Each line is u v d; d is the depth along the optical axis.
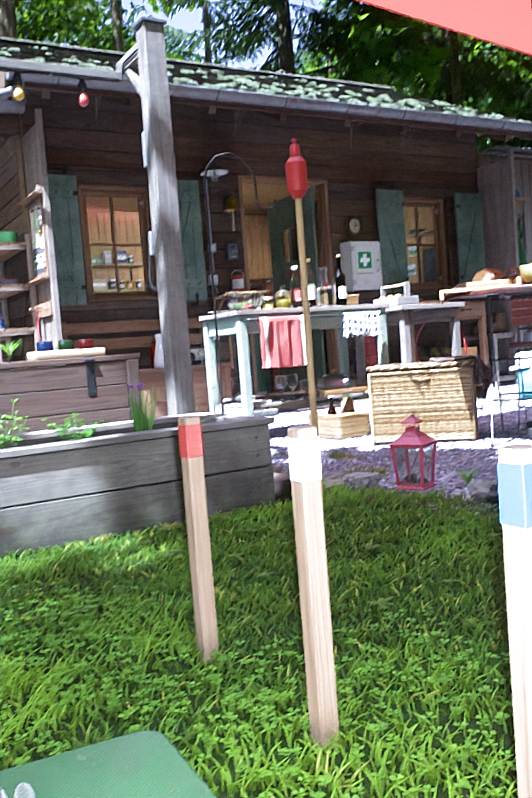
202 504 1.349
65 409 3.077
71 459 2.310
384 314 5.045
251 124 6.800
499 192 7.880
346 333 4.811
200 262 6.456
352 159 7.329
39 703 1.216
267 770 0.952
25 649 1.442
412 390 4.001
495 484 2.440
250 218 10.386
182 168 6.472
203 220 6.574
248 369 4.554
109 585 1.829
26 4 18.193
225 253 6.680
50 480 2.280
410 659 1.237
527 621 0.695
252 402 4.570
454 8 4.186
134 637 1.492
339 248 7.268
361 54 18.169
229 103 5.779
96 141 6.107
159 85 3.197
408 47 18.229
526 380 6.035
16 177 6.026
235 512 2.548
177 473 2.480
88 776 0.957
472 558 1.856
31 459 2.252
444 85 21.195
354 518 2.339
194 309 6.544
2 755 1.040
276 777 0.961
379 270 7.300
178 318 3.254
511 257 7.829
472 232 7.961
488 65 22.972
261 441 2.631
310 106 6.010
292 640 1.392
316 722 1.038
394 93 9.157
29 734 1.115
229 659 1.307
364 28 17.573
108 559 2.082
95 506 2.347
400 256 7.522
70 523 2.310
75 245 5.952
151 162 3.223
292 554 1.965
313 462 1.017
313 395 2.759
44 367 3.034
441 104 8.389
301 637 1.372
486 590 1.584
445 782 0.907
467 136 8.046
